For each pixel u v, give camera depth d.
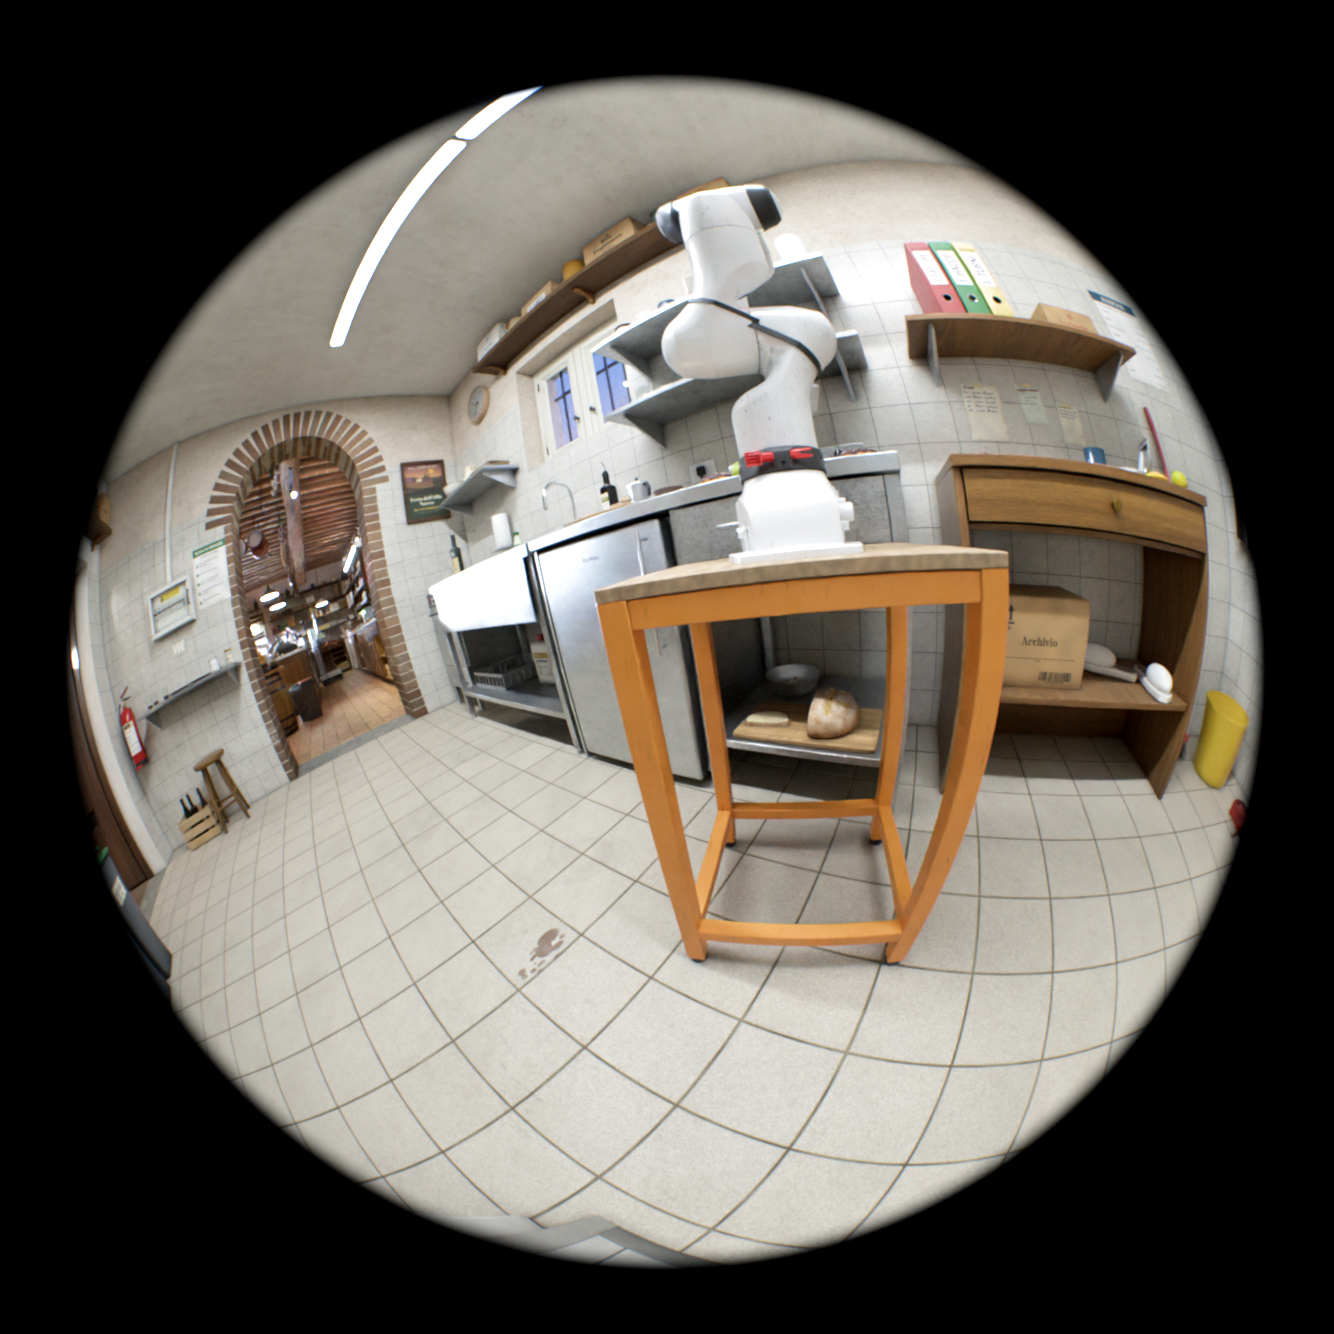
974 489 0.561
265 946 0.406
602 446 1.613
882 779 0.701
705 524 0.833
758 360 0.366
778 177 0.440
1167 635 0.324
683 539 0.882
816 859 0.781
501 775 1.453
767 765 1.228
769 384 0.356
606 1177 0.137
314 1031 0.244
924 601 0.278
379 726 2.402
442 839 1.050
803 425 0.373
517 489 2.089
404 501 2.153
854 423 0.978
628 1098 0.304
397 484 2.089
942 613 1.043
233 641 1.198
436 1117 0.185
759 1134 0.208
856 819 0.871
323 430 1.461
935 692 1.141
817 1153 0.141
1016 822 0.621
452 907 0.756
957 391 0.703
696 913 0.531
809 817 0.790
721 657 1.208
